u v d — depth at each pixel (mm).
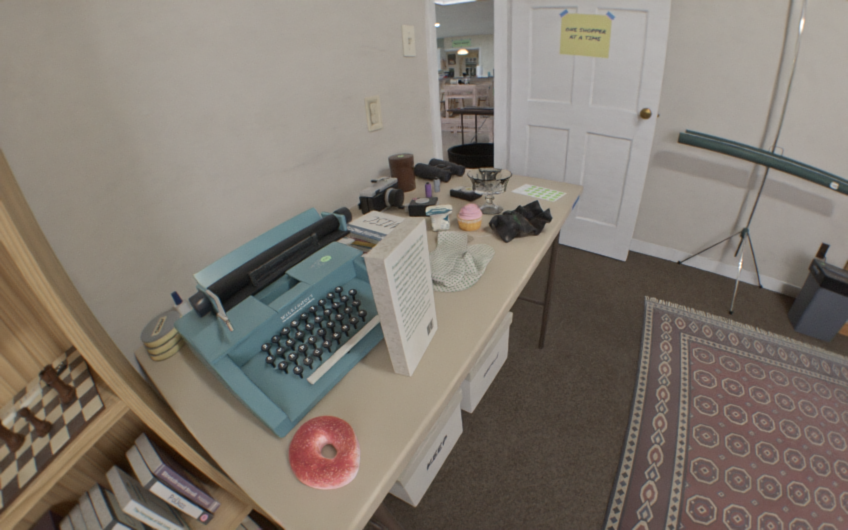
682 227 1953
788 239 1611
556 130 1823
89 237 363
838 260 1470
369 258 334
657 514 872
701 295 1792
